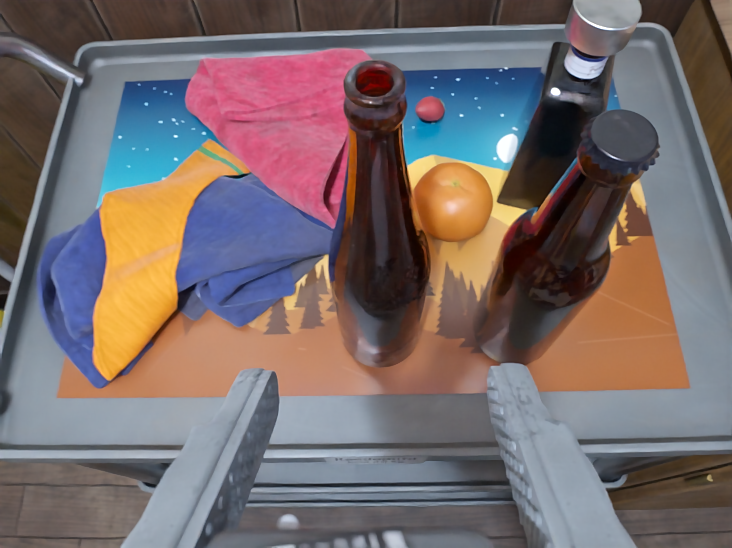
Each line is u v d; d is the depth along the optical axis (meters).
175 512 0.114
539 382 0.424
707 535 1.076
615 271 0.459
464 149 0.514
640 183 0.493
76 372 0.441
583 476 0.118
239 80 0.519
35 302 0.468
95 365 0.428
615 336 0.436
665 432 0.405
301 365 0.436
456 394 0.423
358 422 0.418
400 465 0.695
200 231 0.449
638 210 0.481
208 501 0.118
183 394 0.431
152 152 0.527
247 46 0.566
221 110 0.497
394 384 0.428
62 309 0.430
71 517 1.136
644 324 0.439
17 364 0.445
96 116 0.549
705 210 0.478
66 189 0.515
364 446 0.409
